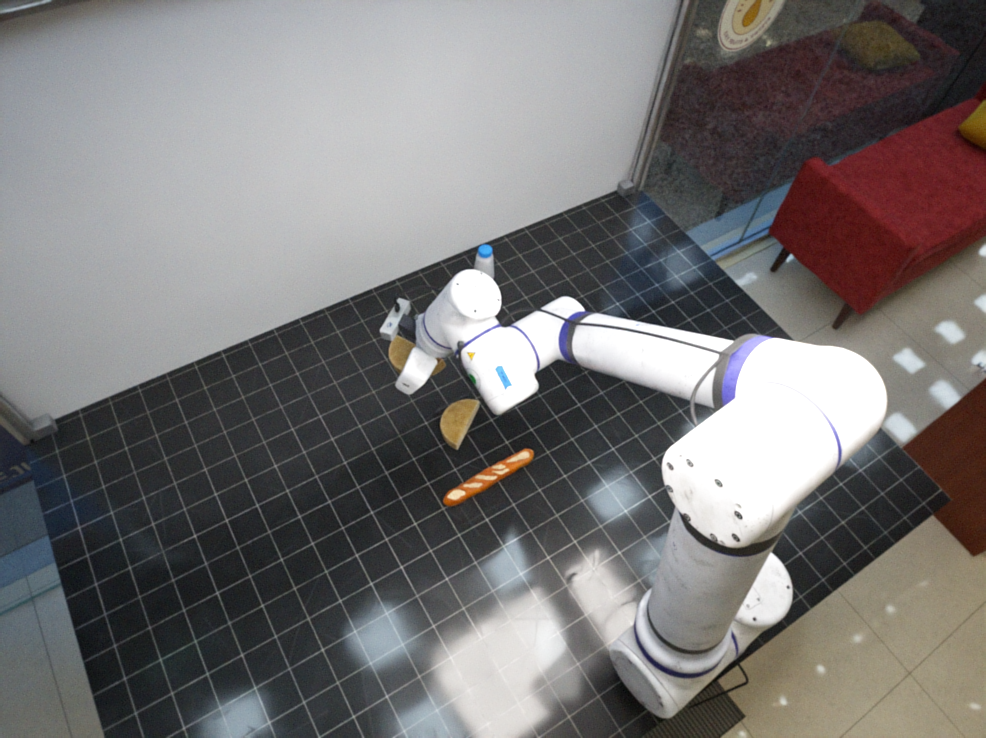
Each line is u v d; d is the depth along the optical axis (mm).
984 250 3411
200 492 1544
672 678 1105
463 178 1766
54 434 1602
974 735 2143
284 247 1614
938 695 2208
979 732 2148
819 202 2772
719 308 1933
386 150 1558
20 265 1279
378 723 1303
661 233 2088
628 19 1648
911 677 2237
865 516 1600
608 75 1762
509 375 1191
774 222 3028
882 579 2422
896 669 2249
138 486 1543
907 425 2795
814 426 720
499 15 1441
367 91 1410
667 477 771
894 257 2586
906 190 2847
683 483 749
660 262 2020
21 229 1227
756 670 2228
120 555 1453
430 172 1686
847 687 2211
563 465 1633
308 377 1731
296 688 1329
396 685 1343
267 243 1576
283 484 1566
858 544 1560
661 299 1940
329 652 1370
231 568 1453
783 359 814
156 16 1083
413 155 1613
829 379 752
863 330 3067
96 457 1576
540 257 2004
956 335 3083
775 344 847
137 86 1151
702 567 843
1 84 1033
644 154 2049
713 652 1069
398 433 1656
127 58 1108
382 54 1363
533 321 1243
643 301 1932
